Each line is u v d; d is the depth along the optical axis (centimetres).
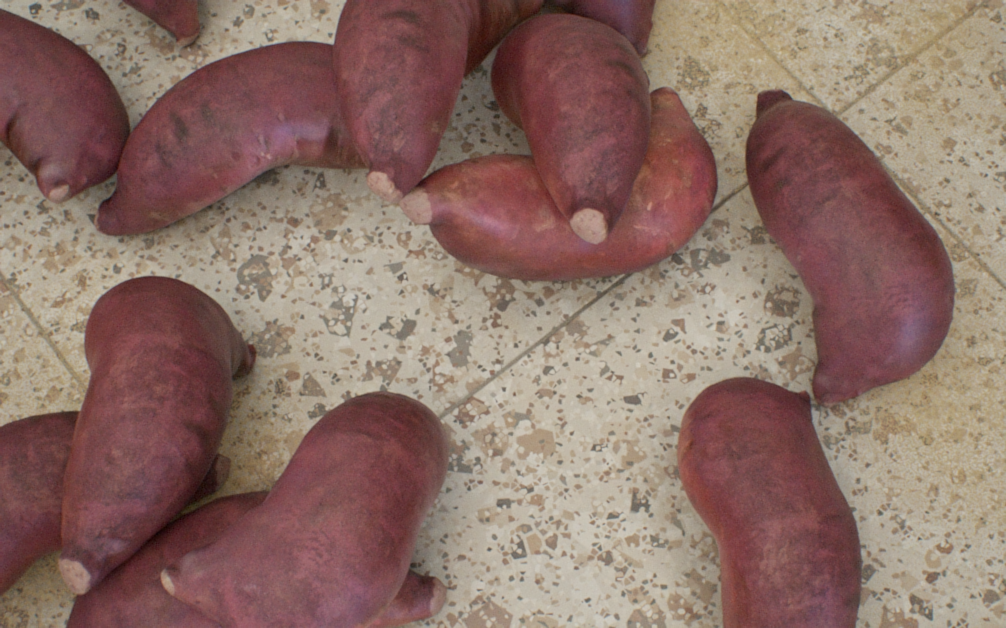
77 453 72.0
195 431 72.6
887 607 79.6
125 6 93.4
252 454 83.2
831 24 92.1
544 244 80.4
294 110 82.9
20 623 80.2
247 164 83.1
